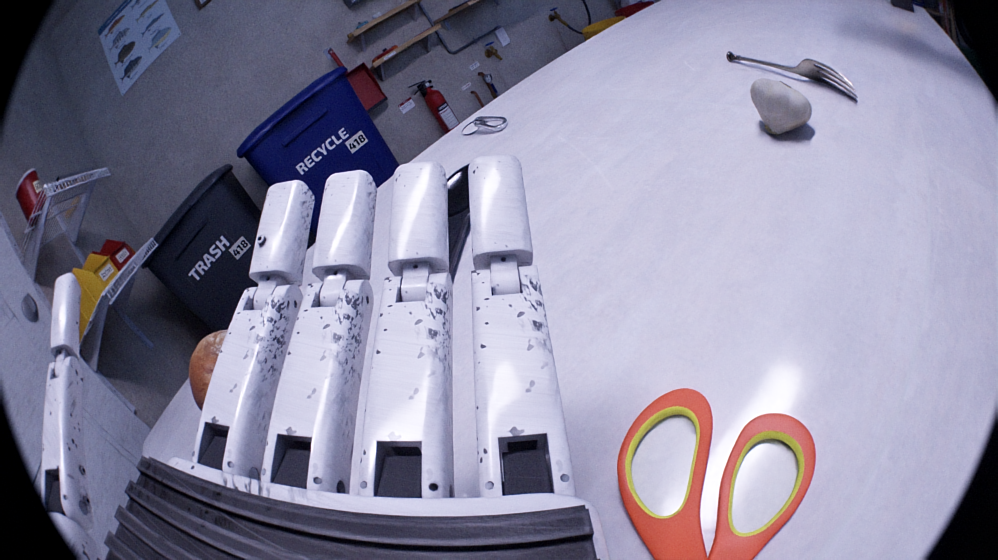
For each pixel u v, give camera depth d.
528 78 0.582
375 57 1.725
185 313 1.356
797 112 0.183
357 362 0.076
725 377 0.132
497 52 2.110
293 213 0.093
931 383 0.061
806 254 0.146
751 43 0.336
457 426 0.179
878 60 0.196
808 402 0.103
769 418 0.105
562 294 0.212
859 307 0.111
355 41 1.712
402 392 0.064
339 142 1.266
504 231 0.088
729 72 0.306
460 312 0.242
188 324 1.321
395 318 0.076
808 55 0.264
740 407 0.120
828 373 0.105
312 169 1.238
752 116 0.240
